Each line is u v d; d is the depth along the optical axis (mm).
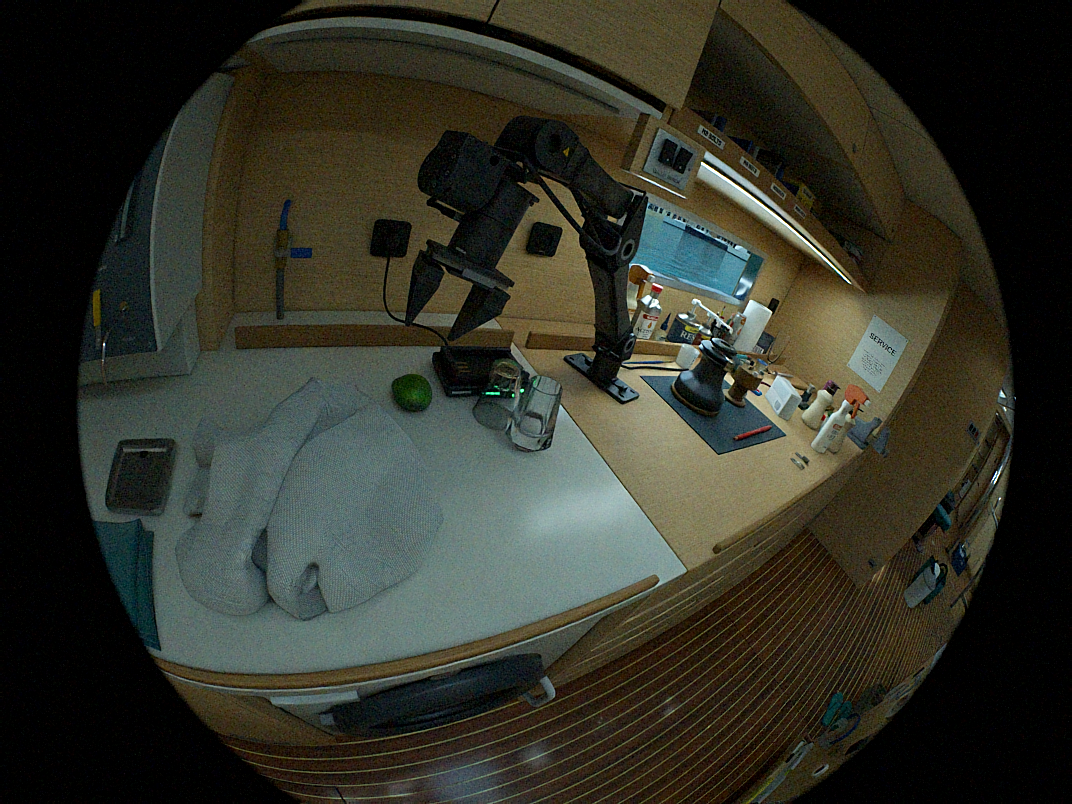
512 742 846
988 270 603
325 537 303
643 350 1104
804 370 1589
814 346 1533
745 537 588
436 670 305
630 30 330
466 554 425
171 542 263
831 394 1061
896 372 1174
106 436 279
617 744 897
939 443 1354
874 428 1167
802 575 1767
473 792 663
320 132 533
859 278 1129
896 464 1625
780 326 1684
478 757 775
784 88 514
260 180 527
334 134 551
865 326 1292
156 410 380
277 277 634
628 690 1084
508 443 613
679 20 328
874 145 664
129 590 159
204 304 480
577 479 593
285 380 553
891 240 1080
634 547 509
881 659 1242
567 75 373
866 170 720
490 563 425
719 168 628
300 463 337
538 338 901
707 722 995
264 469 298
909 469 1540
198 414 420
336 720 414
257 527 271
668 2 300
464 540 441
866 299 1270
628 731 945
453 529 448
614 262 581
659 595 580
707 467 730
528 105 666
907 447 1561
